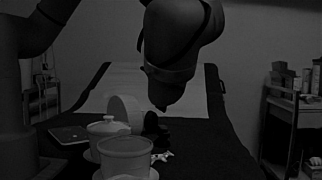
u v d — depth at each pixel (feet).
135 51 5.477
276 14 5.285
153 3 0.988
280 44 5.357
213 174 1.499
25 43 1.301
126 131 1.313
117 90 3.802
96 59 5.521
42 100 4.094
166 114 3.242
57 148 1.860
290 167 3.995
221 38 5.389
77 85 5.599
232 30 5.362
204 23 1.005
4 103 1.164
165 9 0.945
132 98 2.009
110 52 5.495
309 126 3.909
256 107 5.531
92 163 1.629
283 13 5.276
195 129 2.523
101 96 3.752
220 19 1.094
